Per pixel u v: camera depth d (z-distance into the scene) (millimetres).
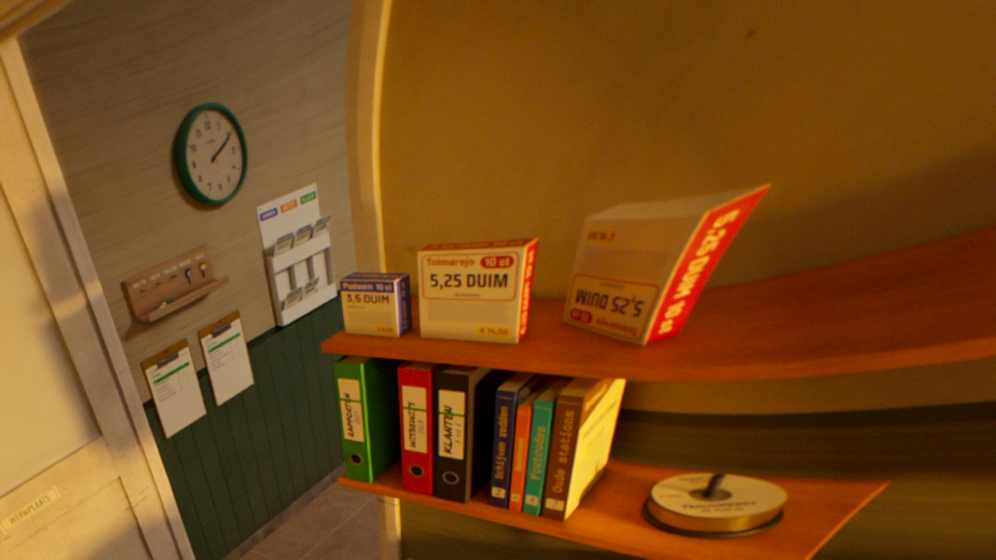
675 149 835
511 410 922
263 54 2040
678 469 1023
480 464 1064
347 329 1049
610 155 860
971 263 748
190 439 2437
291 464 2942
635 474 1037
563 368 813
